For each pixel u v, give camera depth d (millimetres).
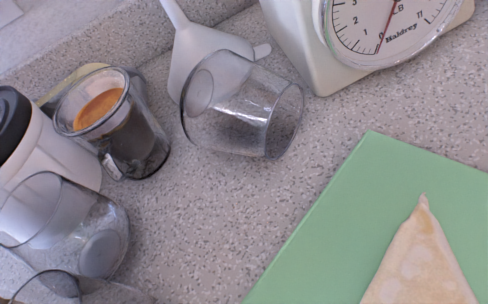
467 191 273
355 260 278
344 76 376
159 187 410
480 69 338
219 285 319
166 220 381
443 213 272
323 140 362
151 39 544
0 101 393
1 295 409
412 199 287
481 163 290
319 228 303
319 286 277
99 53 541
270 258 315
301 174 350
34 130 379
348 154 343
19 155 362
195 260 341
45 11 512
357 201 303
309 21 326
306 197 334
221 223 353
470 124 312
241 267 320
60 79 554
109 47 538
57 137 410
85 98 412
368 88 377
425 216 274
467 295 234
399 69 375
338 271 278
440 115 329
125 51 547
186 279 334
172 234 368
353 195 308
